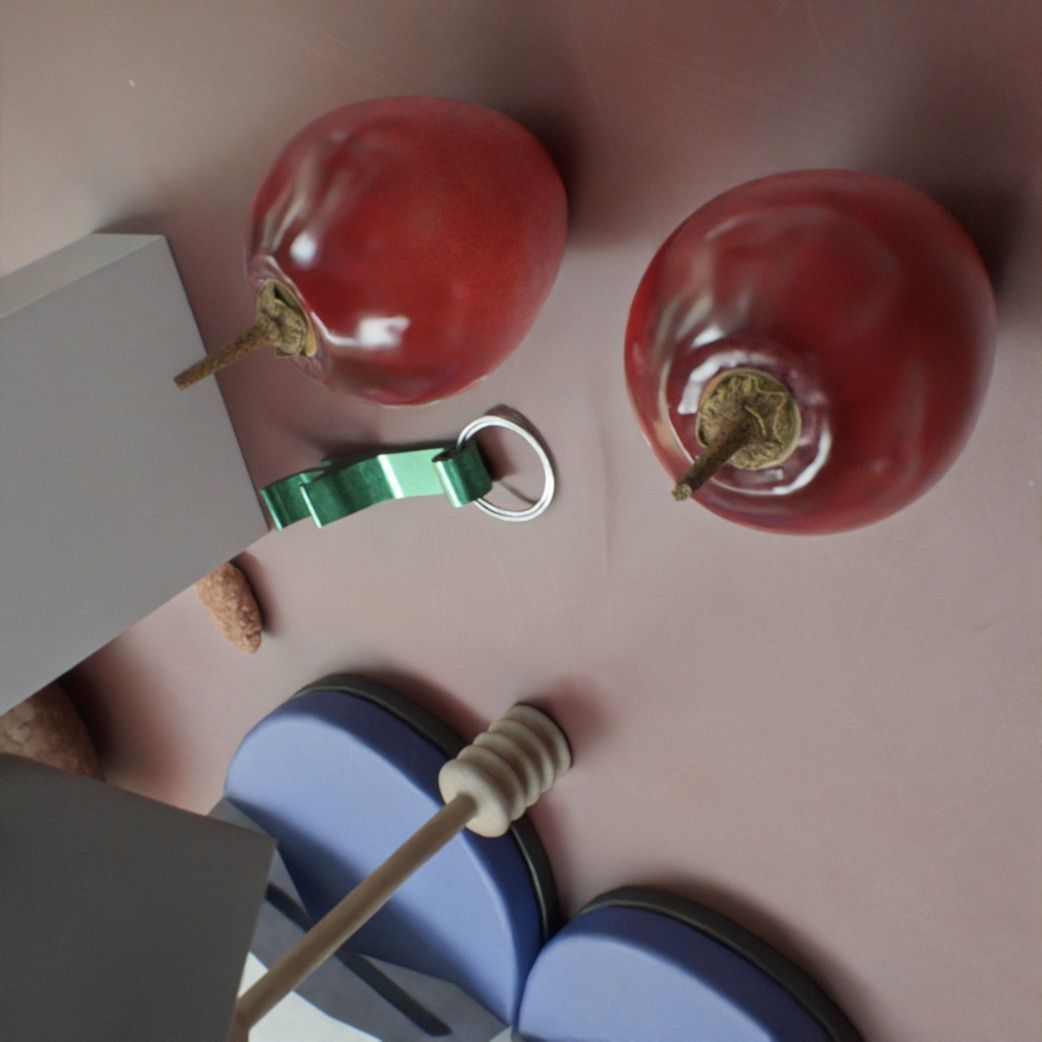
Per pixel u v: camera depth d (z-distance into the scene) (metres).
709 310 0.229
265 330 0.282
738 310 0.226
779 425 0.225
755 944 0.383
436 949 0.446
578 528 0.355
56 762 0.520
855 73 0.260
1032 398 0.268
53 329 0.379
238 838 0.054
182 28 0.358
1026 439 0.273
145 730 0.541
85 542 0.393
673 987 0.383
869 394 0.224
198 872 0.051
